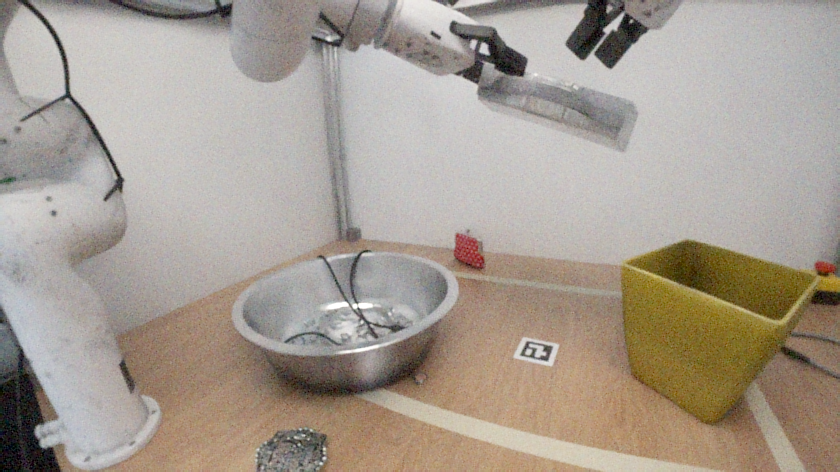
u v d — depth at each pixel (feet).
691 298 0.937
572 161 2.514
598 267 2.534
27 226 0.693
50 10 1.208
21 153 0.732
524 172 2.724
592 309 1.913
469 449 1.050
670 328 1.039
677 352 1.028
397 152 3.240
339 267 2.099
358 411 1.258
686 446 0.895
